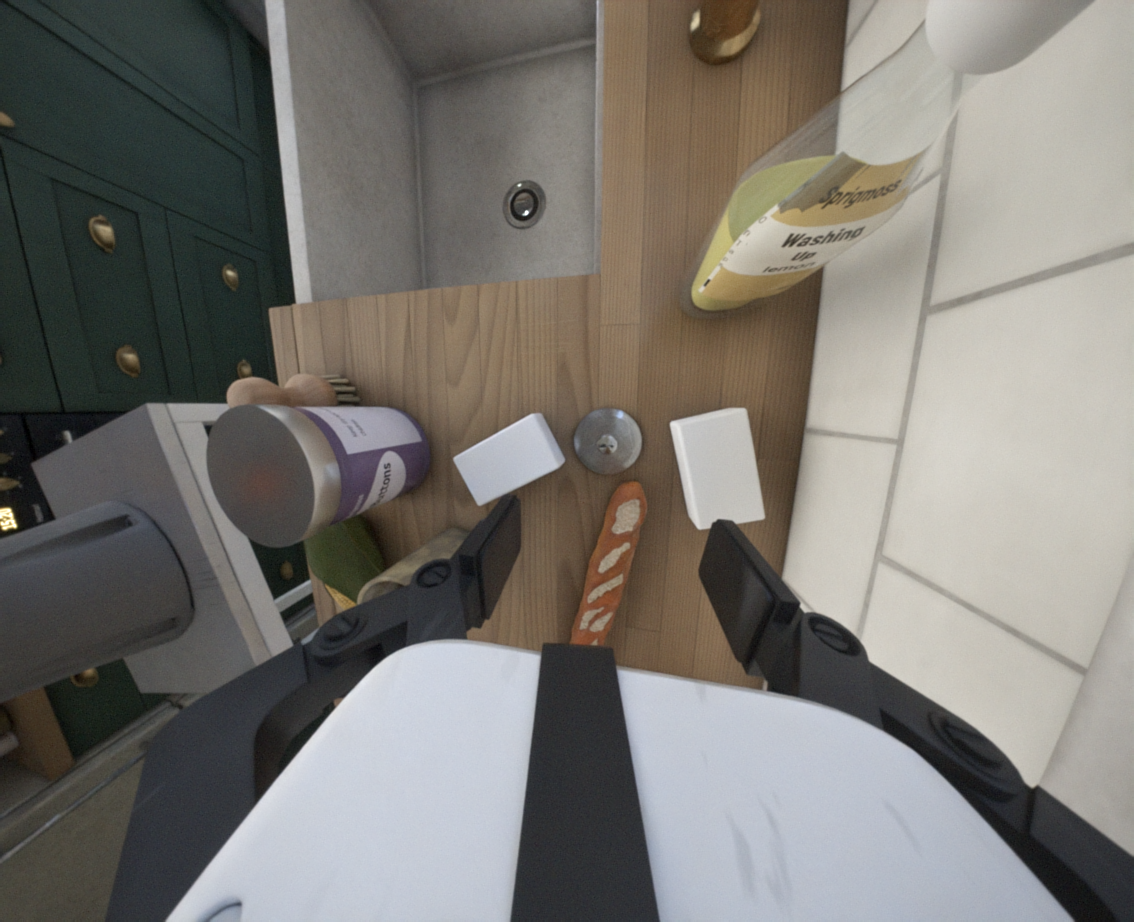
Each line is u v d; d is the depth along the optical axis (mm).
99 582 284
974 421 109
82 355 740
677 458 234
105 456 335
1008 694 95
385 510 307
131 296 824
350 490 195
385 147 422
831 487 185
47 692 693
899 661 135
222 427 174
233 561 346
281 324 295
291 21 287
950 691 113
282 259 1260
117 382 806
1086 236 81
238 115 1041
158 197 859
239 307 1090
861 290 164
